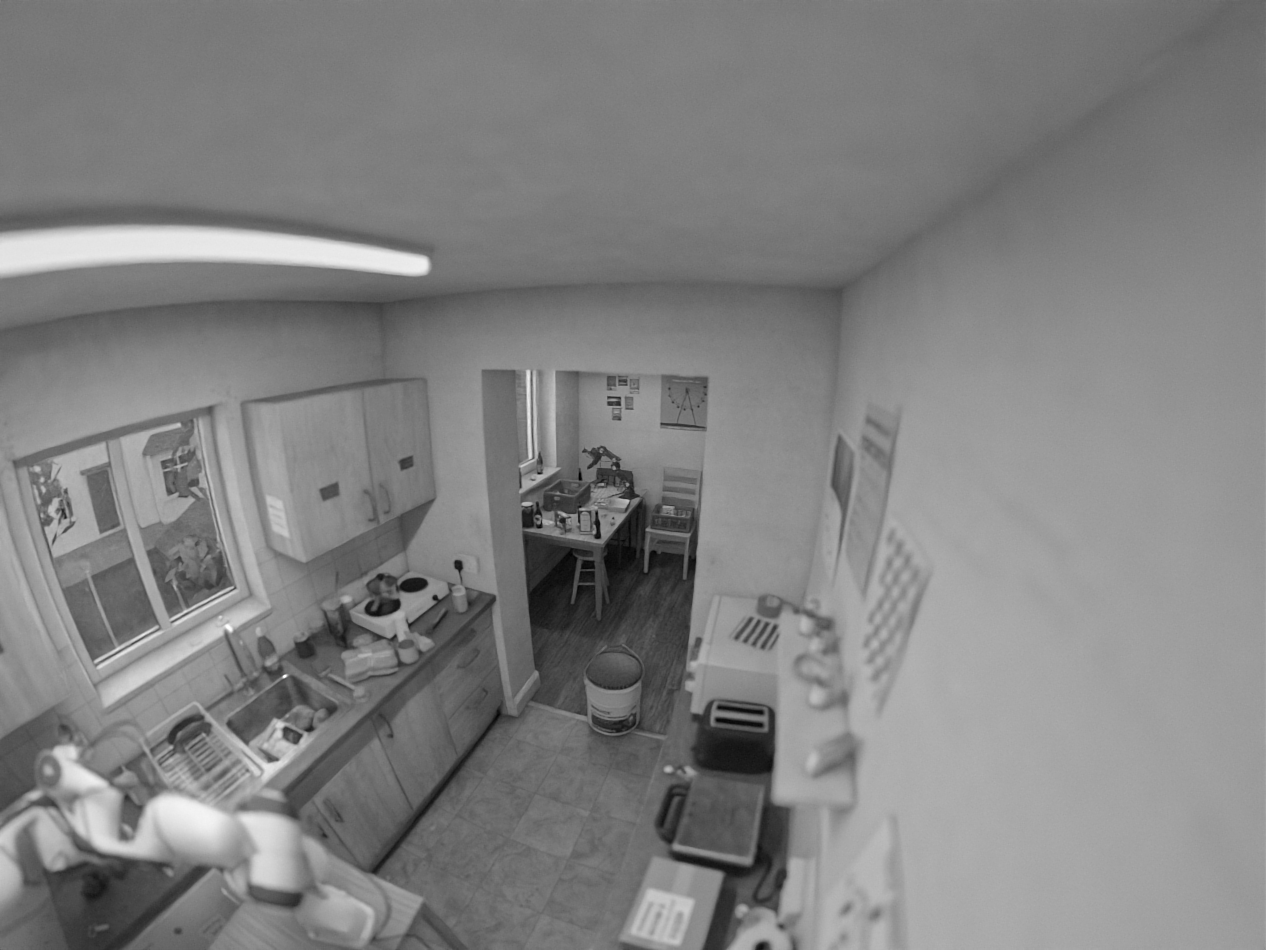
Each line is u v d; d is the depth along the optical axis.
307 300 1.568
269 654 1.370
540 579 4.066
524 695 2.509
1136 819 0.082
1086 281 0.223
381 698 1.408
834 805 0.594
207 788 0.777
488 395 1.995
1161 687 0.111
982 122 0.249
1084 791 0.142
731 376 1.617
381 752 1.418
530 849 1.578
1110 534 0.199
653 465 4.557
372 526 1.739
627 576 4.218
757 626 1.558
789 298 1.486
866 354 1.050
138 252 0.327
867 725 0.659
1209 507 0.103
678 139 0.414
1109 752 0.136
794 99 0.302
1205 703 0.071
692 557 4.572
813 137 0.371
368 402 1.666
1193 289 0.106
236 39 0.133
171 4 0.067
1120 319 0.187
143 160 0.208
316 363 1.674
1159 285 0.138
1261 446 0.063
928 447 0.604
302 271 0.975
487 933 1.120
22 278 0.233
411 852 1.446
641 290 1.634
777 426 1.610
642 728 2.397
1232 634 0.067
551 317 1.763
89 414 0.725
